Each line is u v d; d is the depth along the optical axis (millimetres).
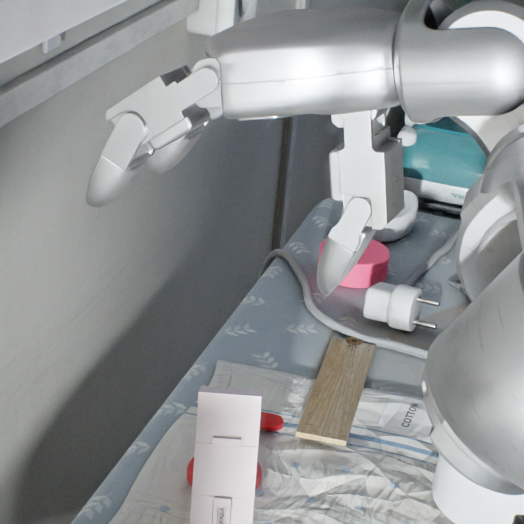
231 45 503
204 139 1245
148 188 1116
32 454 981
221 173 1329
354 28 496
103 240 1036
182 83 517
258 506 754
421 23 484
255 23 521
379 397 883
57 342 985
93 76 941
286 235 1690
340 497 769
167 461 788
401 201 549
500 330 365
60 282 966
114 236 1059
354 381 892
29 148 860
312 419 835
